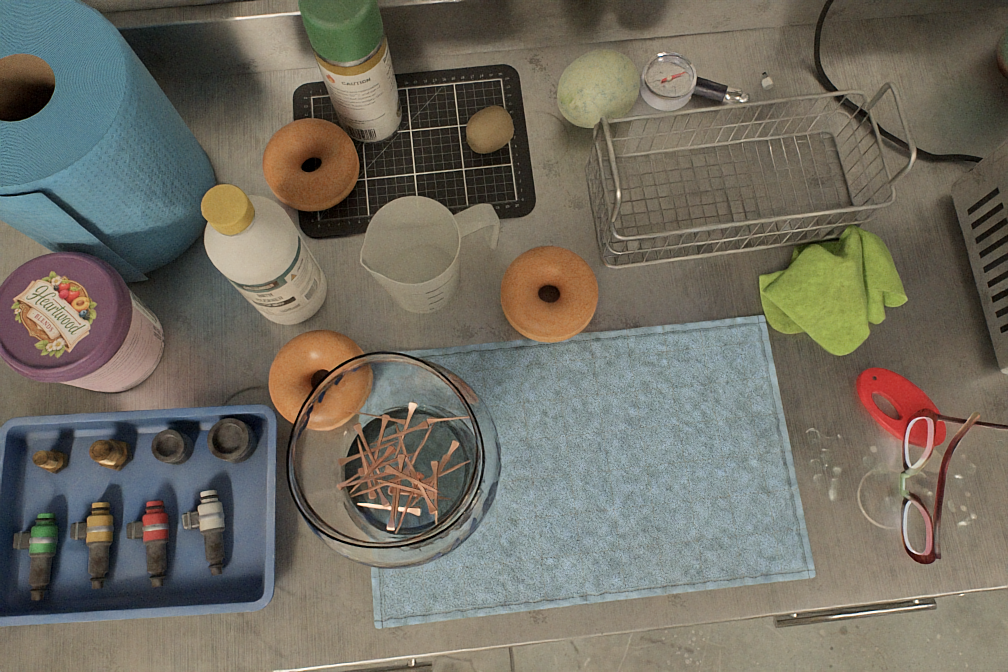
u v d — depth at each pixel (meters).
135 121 0.646
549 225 0.822
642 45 0.878
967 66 0.877
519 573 0.729
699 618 0.726
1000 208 0.745
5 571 0.715
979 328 0.800
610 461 0.756
